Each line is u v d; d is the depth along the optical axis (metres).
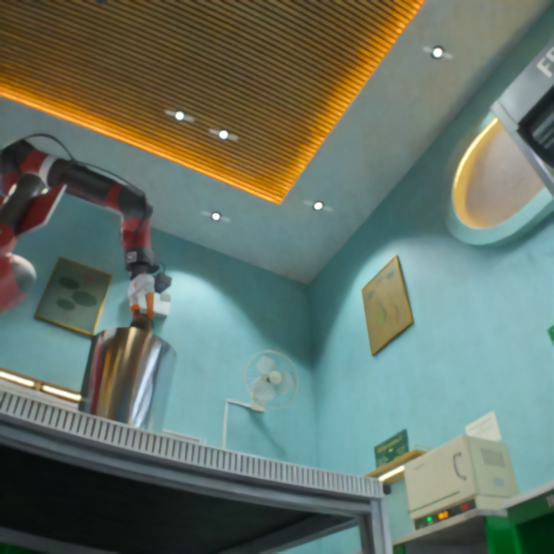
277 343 3.794
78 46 2.809
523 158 2.397
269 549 1.289
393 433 2.662
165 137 3.352
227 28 2.775
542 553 1.301
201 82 3.037
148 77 2.994
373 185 3.597
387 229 3.494
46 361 2.727
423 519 1.725
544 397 1.842
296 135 3.362
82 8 2.602
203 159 3.521
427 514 1.724
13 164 1.185
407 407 2.636
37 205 1.086
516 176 2.412
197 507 1.113
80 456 0.753
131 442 0.780
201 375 3.250
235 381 3.361
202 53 2.881
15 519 1.384
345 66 2.953
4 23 2.634
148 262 1.339
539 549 1.306
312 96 3.140
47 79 2.952
